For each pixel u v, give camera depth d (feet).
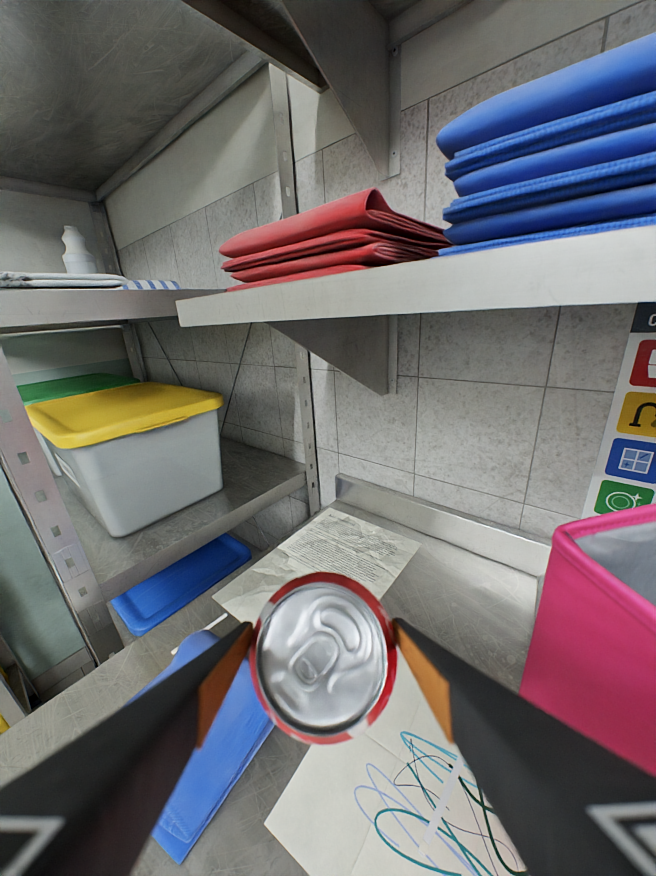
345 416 2.208
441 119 1.341
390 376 1.870
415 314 1.677
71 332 3.641
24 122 2.198
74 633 4.261
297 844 0.840
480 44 1.184
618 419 1.271
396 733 1.055
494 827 0.842
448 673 0.289
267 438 2.880
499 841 0.818
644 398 1.201
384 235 0.890
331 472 2.476
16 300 1.113
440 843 0.823
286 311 0.923
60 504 1.313
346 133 1.607
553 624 0.585
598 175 0.516
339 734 0.381
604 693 0.489
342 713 0.379
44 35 1.552
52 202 3.304
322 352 1.418
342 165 1.674
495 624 1.393
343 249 0.945
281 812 0.899
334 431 2.318
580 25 1.015
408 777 0.951
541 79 0.548
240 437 3.170
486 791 0.210
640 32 0.945
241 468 2.573
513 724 0.208
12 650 3.778
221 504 2.091
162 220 2.875
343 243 0.871
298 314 0.898
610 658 0.474
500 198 0.604
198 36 1.645
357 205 0.802
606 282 0.482
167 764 0.215
